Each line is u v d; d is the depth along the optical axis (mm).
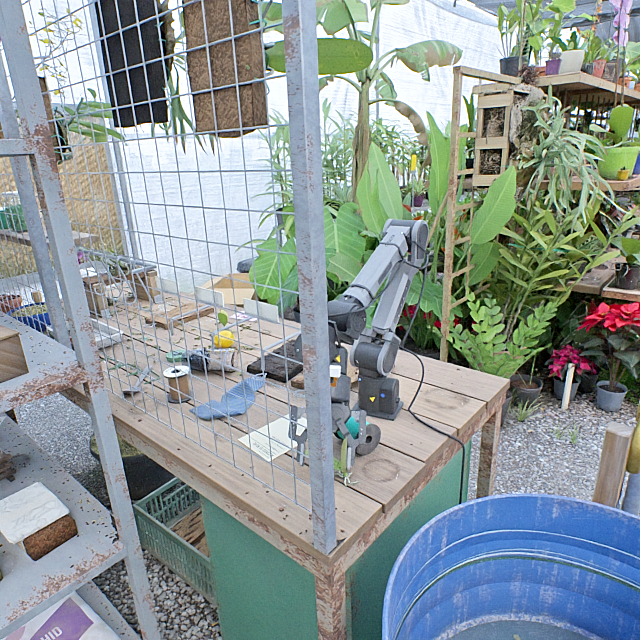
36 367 934
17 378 889
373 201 2440
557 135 2189
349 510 762
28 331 1139
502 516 875
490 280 2776
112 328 1539
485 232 2210
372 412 1033
